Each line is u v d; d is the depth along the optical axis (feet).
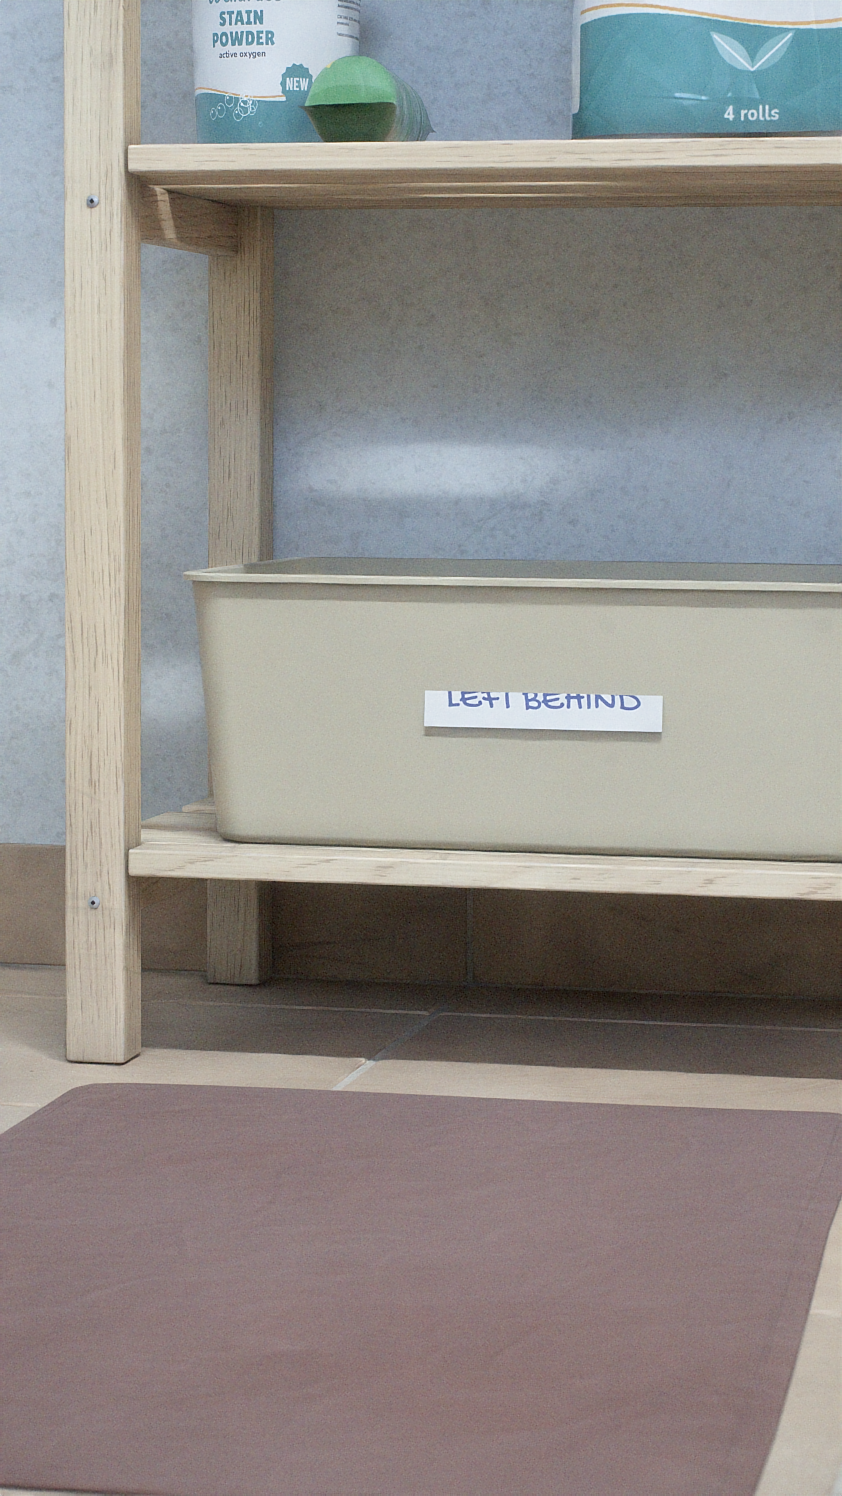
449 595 6.199
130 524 6.267
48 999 7.048
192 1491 3.756
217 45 6.712
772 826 6.144
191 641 7.348
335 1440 3.924
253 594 6.276
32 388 7.374
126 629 6.260
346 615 6.246
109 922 6.296
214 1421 3.997
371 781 6.288
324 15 6.697
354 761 6.288
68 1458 3.852
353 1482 3.778
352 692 6.267
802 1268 4.772
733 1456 3.896
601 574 7.021
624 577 7.011
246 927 7.215
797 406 7.034
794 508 7.053
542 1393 4.130
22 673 7.434
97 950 6.306
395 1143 5.554
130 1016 6.346
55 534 7.391
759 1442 3.959
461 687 6.223
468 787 6.251
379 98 6.244
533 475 7.161
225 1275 4.684
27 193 7.340
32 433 7.383
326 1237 4.914
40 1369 4.213
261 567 6.788
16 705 7.443
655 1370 4.233
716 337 7.057
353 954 7.301
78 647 6.264
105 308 6.199
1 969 7.433
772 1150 5.527
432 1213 5.064
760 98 6.272
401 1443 3.915
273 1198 5.166
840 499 7.031
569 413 7.134
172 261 7.285
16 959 7.461
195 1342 4.342
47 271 7.345
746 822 6.153
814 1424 4.063
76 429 6.230
